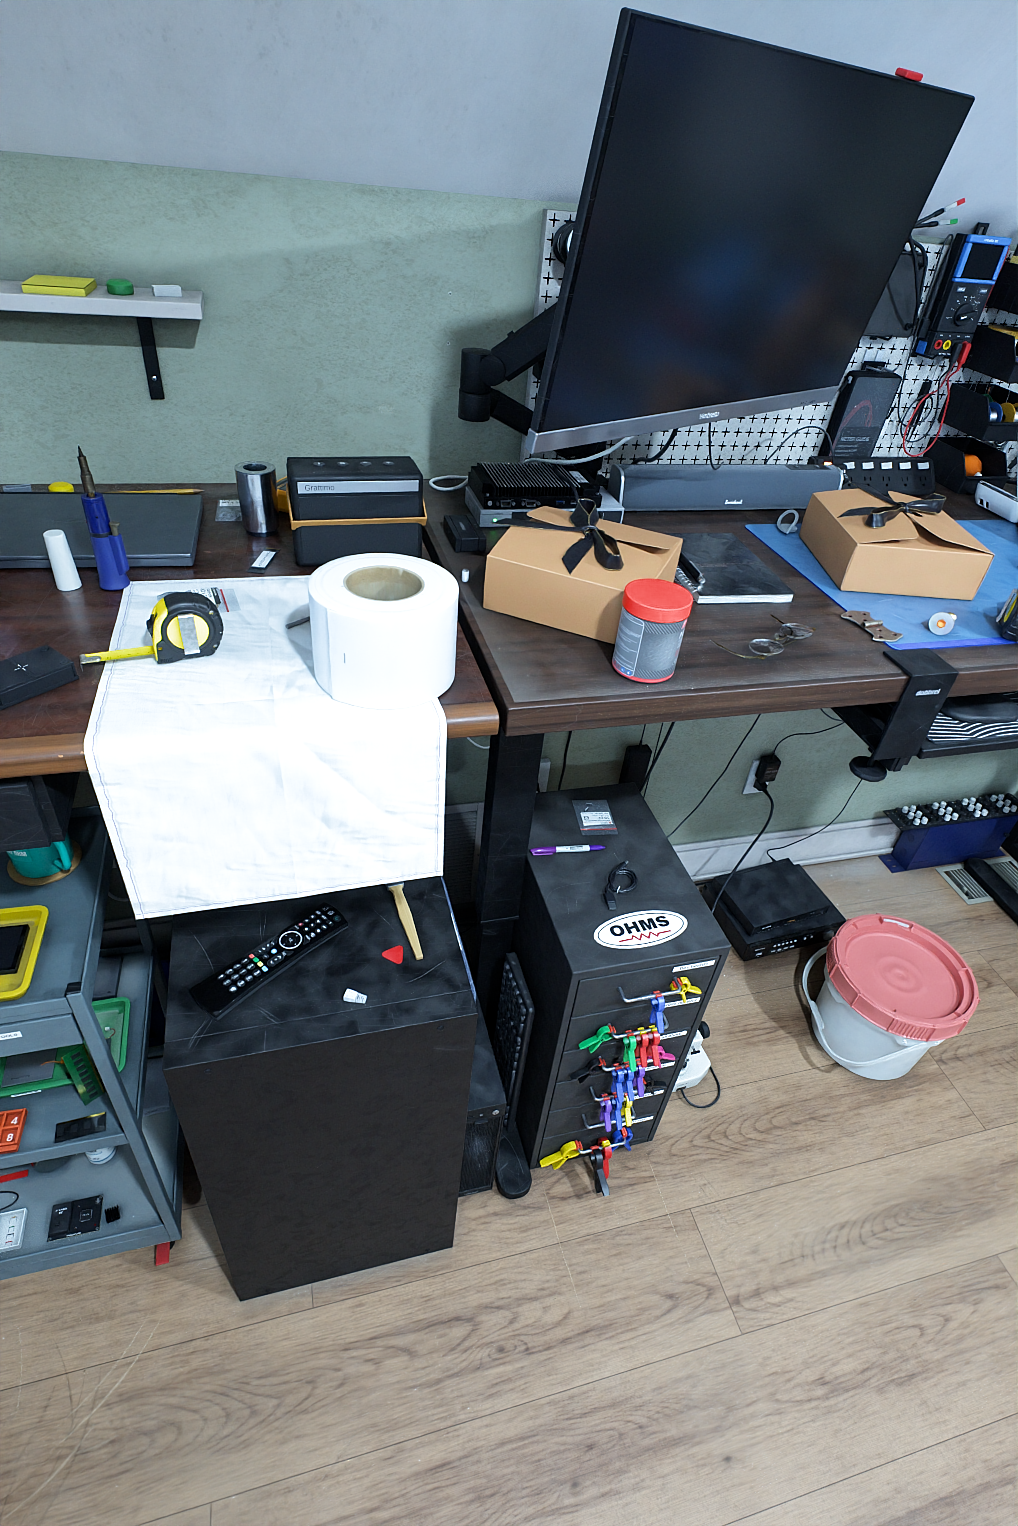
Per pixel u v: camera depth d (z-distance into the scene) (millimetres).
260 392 1273
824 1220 1631
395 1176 1284
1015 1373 1450
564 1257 1534
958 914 2350
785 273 952
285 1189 1215
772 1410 1375
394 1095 1128
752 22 976
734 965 2127
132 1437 1273
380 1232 1402
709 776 2123
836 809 2361
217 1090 1009
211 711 800
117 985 1368
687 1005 1397
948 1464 1338
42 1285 1422
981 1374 1444
